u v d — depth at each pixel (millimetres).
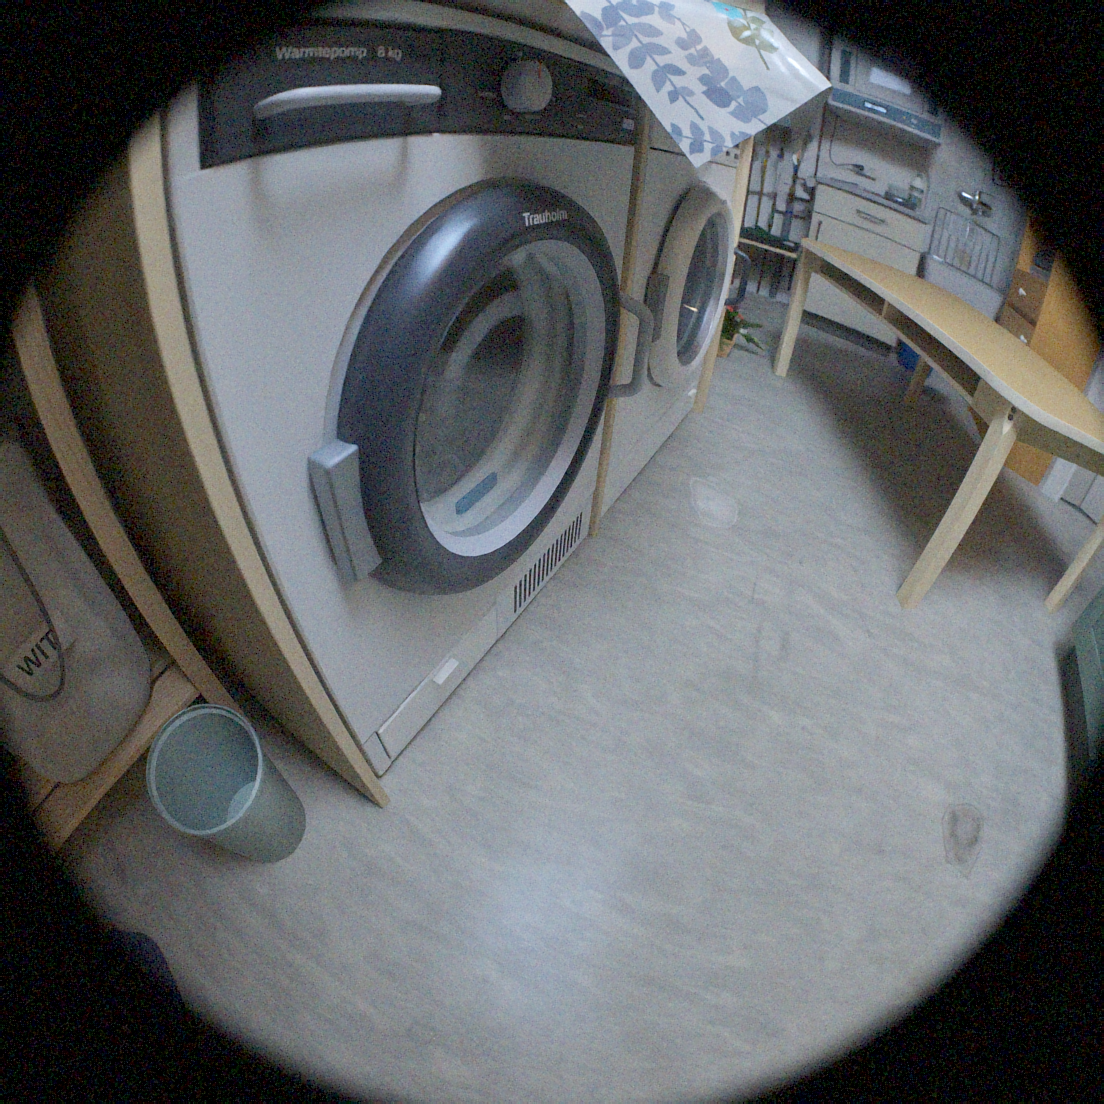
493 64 287
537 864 598
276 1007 390
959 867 529
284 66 166
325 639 450
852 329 2185
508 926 531
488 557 587
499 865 593
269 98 166
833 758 709
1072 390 788
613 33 234
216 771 566
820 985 440
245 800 603
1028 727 704
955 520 778
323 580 420
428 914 533
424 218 348
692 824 642
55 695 335
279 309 274
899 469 1360
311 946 471
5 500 289
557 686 804
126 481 451
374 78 220
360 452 360
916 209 1738
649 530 1078
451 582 526
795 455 1343
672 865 598
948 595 980
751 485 1220
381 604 512
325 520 383
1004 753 672
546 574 912
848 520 1151
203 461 248
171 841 529
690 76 270
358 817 622
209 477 256
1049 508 1338
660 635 885
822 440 1424
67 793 417
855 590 981
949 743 707
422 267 326
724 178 903
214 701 613
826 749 722
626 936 524
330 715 455
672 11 232
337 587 440
